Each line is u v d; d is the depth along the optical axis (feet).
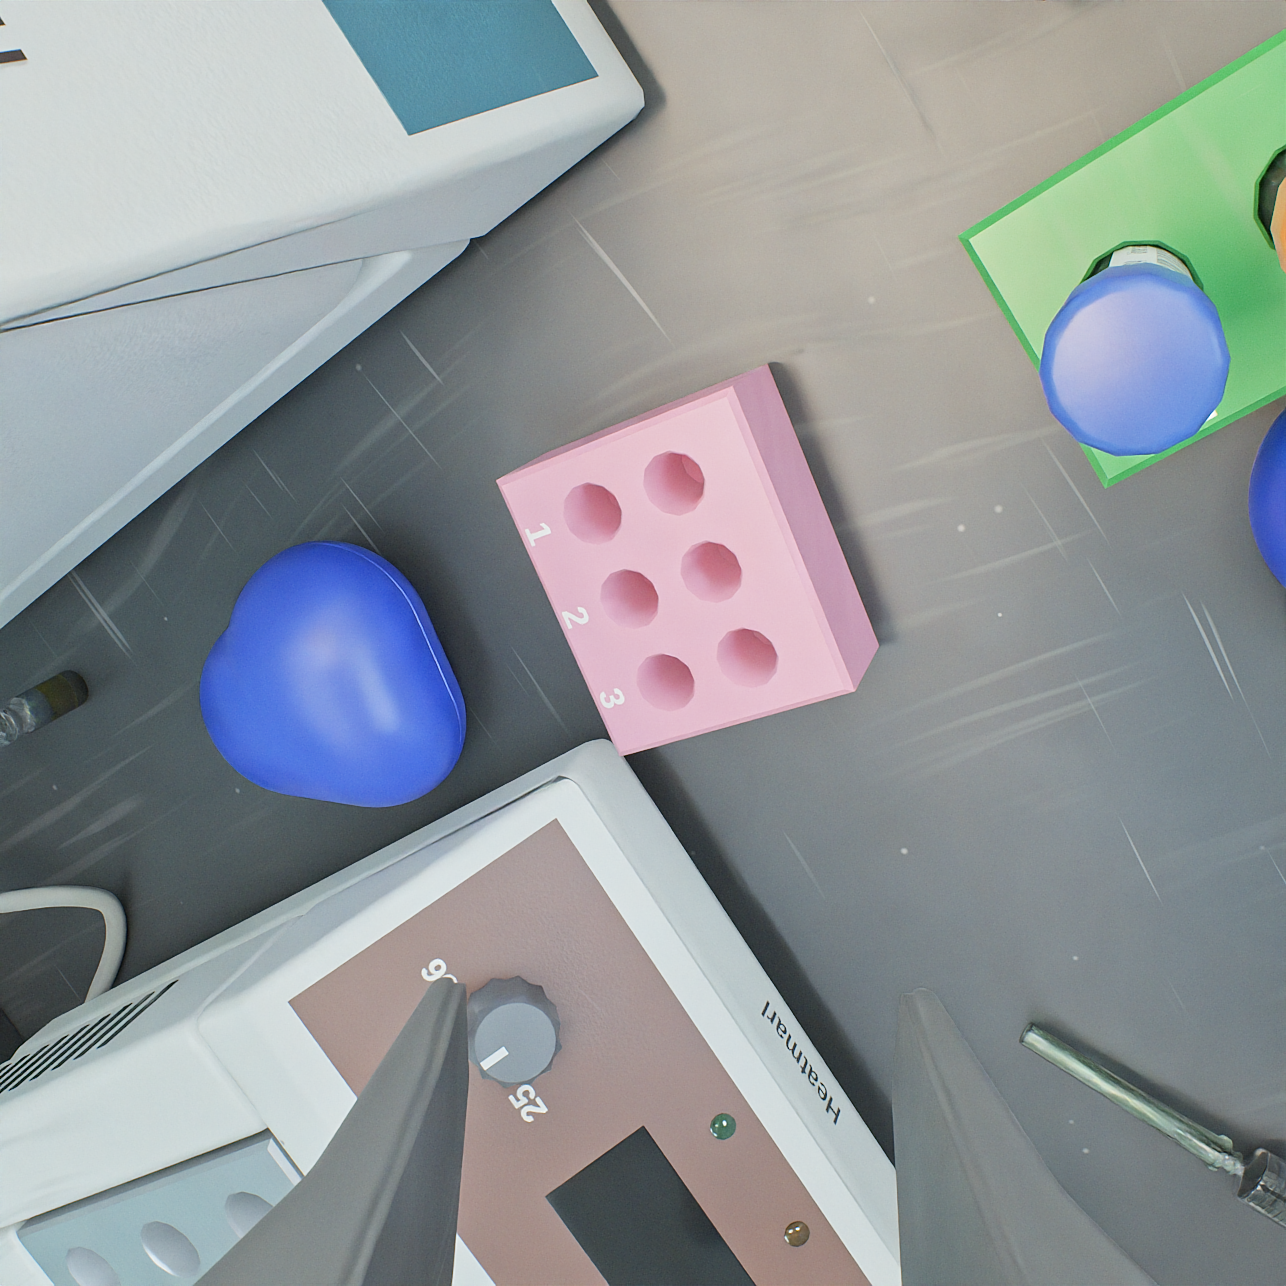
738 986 1.060
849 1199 1.055
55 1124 1.094
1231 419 0.685
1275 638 0.902
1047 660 0.964
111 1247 1.131
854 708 1.029
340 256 0.777
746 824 1.098
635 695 0.976
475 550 1.096
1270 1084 1.018
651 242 0.956
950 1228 0.333
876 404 0.942
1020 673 0.974
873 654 0.981
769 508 0.891
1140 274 0.490
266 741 1.038
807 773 1.063
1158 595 0.920
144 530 1.208
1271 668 0.910
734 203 0.927
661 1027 1.021
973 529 0.949
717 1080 1.031
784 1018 1.094
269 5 0.709
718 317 0.959
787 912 1.115
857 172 0.891
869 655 0.972
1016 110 0.844
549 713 1.126
